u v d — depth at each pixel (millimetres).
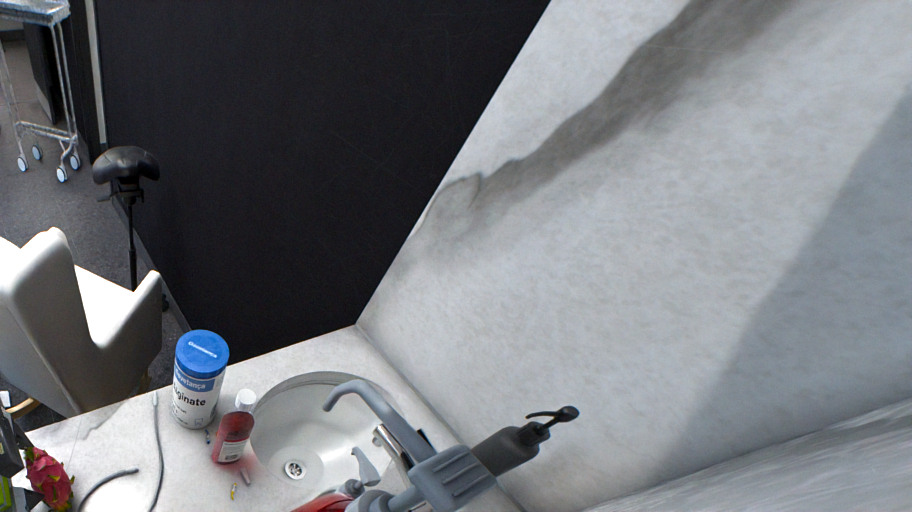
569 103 425
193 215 1643
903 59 267
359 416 800
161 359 2105
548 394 524
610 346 451
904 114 271
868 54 276
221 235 1459
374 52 621
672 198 377
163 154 1758
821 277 317
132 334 1382
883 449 226
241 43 1039
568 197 448
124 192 1598
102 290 1526
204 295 1782
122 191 1595
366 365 760
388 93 618
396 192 654
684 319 392
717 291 368
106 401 1434
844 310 312
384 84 620
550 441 538
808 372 335
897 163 278
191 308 1994
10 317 893
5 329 1002
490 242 537
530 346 528
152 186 2017
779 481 258
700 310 381
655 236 395
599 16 388
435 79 549
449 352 641
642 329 423
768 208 331
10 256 824
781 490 241
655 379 424
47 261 827
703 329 383
